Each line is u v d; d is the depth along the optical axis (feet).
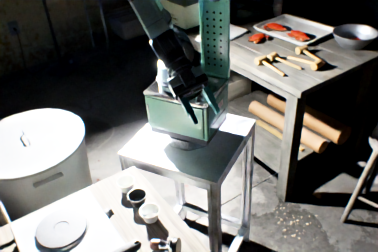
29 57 13.320
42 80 12.517
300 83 6.056
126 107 10.784
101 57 13.666
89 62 13.394
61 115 6.454
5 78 12.830
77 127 6.120
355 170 8.080
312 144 7.561
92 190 4.502
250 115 8.876
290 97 6.228
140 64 12.977
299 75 6.269
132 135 9.669
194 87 3.206
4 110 11.122
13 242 3.956
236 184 7.990
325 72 6.290
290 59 6.762
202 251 3.704
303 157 7.572
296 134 6.583
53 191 5.665
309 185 7.819
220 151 4.800
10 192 5.463
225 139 4.993
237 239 6.303
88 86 11.958
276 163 7.466
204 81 3.191
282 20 8.271
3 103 11.461
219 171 4.501
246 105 9.235
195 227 7.145
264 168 8.329
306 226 6.985
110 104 10.979
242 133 5.073
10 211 5.797
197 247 3.746
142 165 4.823
